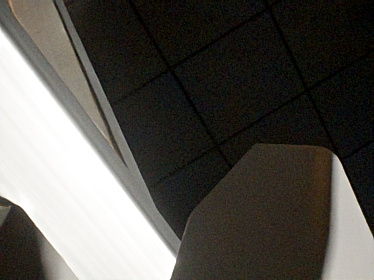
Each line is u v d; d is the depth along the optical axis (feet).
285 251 0.376
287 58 4.566
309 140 4.958
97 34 4.105
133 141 4.540
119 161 1.075
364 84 4.852
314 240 0.379
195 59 4.373
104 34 4.118
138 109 4.433
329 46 4.613
